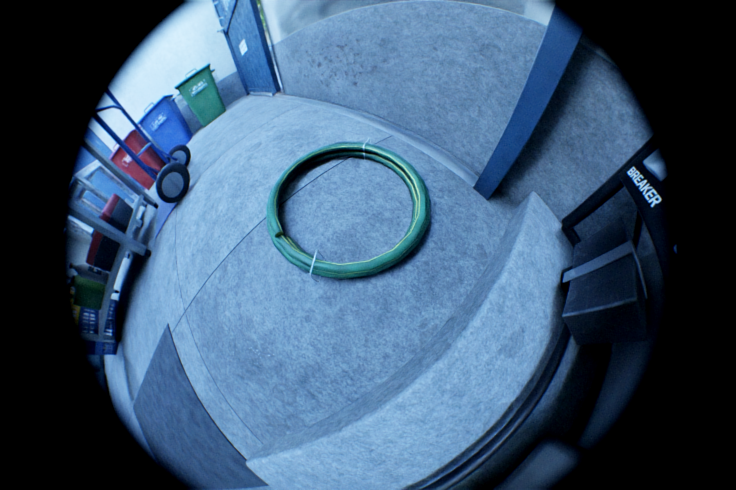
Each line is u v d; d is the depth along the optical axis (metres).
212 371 0.204
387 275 0.302
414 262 0.309
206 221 0.369
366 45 0.262
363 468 0.083
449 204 0.357
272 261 0.315
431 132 0.425
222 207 0.383
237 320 0.265
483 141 0.316
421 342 0.254
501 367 0.141
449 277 0.296
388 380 0.211
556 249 0.202
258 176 0.418
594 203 0.092
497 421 0.099
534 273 0.189
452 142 0.397
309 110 0.586
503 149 0.234
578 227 0.190
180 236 0.356
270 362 0.236
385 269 0.306
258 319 0.269
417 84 0.313
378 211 0.351
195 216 0.383
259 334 0.257
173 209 0.424
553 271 0.186
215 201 0.398
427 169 0.399
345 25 0.203
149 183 0.631
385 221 0.342
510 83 0.142
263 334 0.258
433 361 0.169
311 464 0.081
